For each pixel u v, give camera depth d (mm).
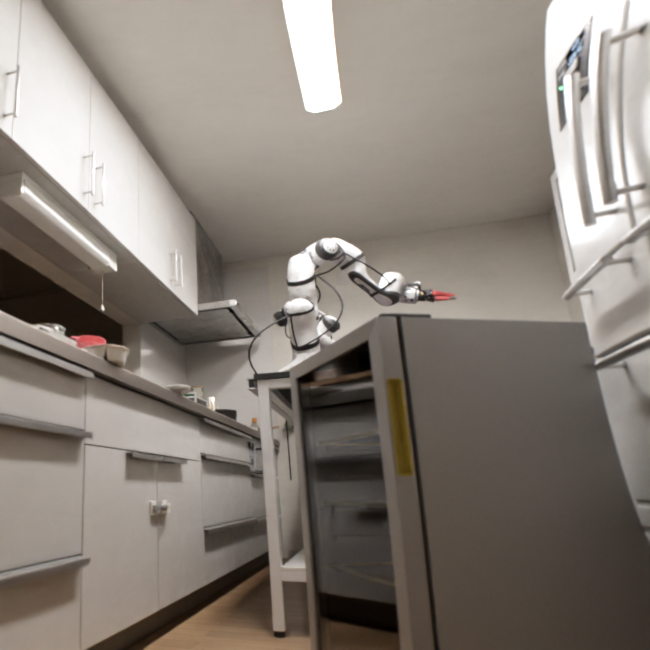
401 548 989
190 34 2142
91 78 2229
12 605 1020
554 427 1070
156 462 1751
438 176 3134
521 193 3314
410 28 2129
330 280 3986
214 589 2399
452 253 3720
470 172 3091
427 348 1085
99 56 2252
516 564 996
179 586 1825
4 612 997
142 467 1642
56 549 1174
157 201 2832
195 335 3881
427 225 3727
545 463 1050
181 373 4118
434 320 1102
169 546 1779
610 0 1203
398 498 1006
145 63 2293
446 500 1013
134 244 2476
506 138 2793
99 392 1431
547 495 1034
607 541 1023
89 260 2318
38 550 1113
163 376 3747
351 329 3854
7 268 4393
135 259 2508
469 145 2845
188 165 3026
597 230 1167
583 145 1139
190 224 3364
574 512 1031
